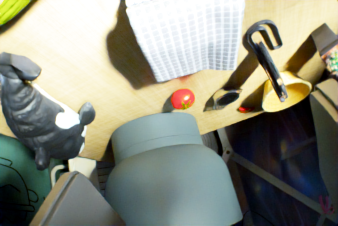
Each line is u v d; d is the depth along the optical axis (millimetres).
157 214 520
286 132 2704
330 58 430
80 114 527
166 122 669
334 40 405
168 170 563
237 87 646
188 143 666
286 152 1906
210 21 291
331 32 412
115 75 465
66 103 513
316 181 2381
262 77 624
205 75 547
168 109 673
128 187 568
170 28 284
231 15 277
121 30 358
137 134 659
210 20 289
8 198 1093
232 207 579
